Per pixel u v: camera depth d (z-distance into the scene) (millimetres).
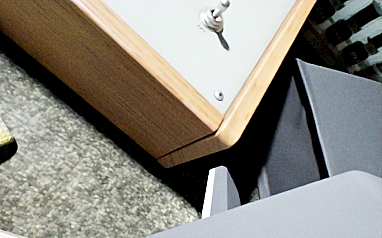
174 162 168
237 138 118
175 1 133
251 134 249
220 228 59
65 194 154
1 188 139
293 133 217
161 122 135
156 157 179
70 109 171
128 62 110
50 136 159
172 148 153
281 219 53
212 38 139
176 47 123
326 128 190
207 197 99
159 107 125
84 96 163
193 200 198
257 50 158
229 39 147
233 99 133
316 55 380
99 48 113
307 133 204
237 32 153
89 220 156
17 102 156
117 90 134
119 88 131
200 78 125
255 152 244
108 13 104
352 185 54
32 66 167
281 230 51
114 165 175
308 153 203
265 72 143
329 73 221
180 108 116
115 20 105
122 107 146
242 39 153
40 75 168
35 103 161
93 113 178
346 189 53
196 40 132
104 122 180
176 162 166
